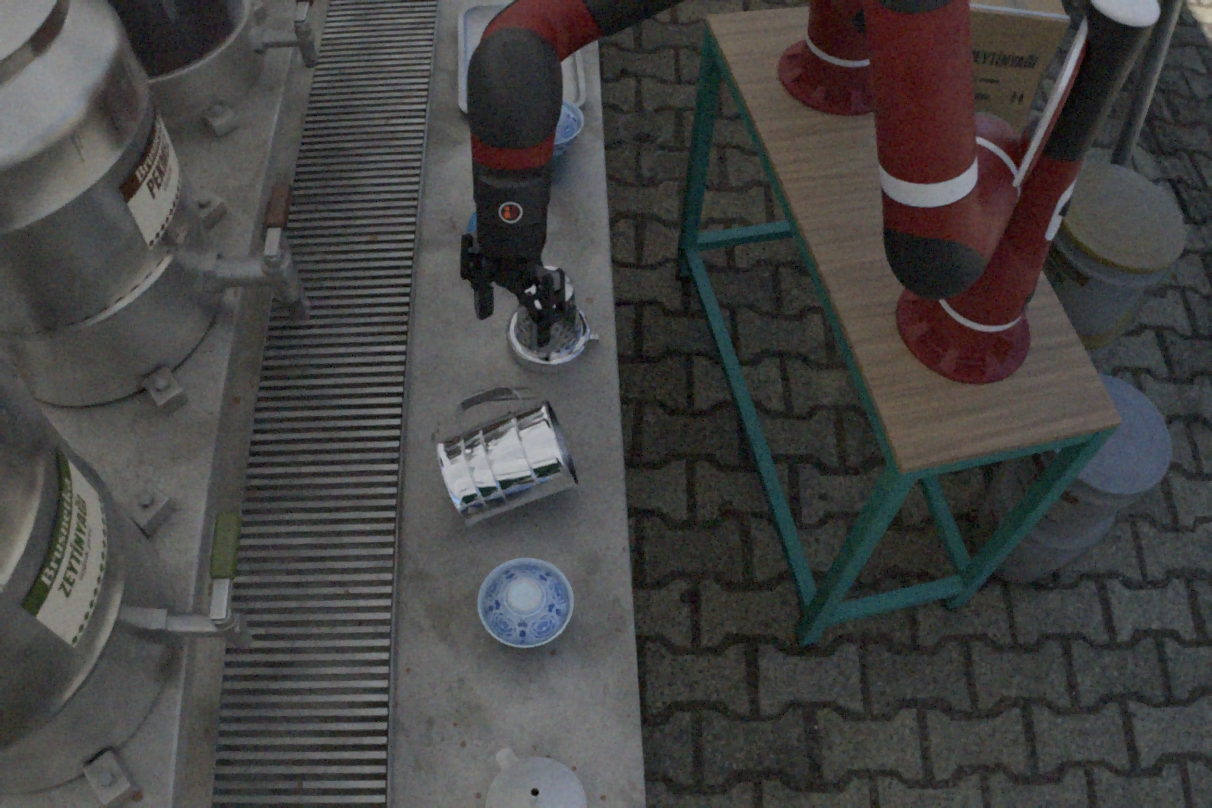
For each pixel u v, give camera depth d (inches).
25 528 24.39
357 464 52.68
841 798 75.09
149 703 33.11
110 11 31.52
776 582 83.85
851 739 77.41
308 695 45.52
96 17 30.62
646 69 114.16
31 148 28.65
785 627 81.83
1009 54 84.50
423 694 46.98
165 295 37.53
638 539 85.23
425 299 58.28
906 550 85.68
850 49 64.75
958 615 82.92
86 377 37.58
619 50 115.81
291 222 60.65
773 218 103.60
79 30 29.73
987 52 84.51
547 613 46.11
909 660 80.81
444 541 50.91
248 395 54.58
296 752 44.17
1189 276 103.24
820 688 79.39
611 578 50.37
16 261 31.45
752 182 106.04
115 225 33.33
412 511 51.64
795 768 76.14
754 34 71.97
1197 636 82.74
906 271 45.13
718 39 71.45
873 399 56.79
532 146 38.52
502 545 50.96
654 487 87.57
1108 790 75.80
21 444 24.52
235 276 40.27
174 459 38.37
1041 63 85.31
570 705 47.10
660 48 116.34
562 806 43.28
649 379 92.97
